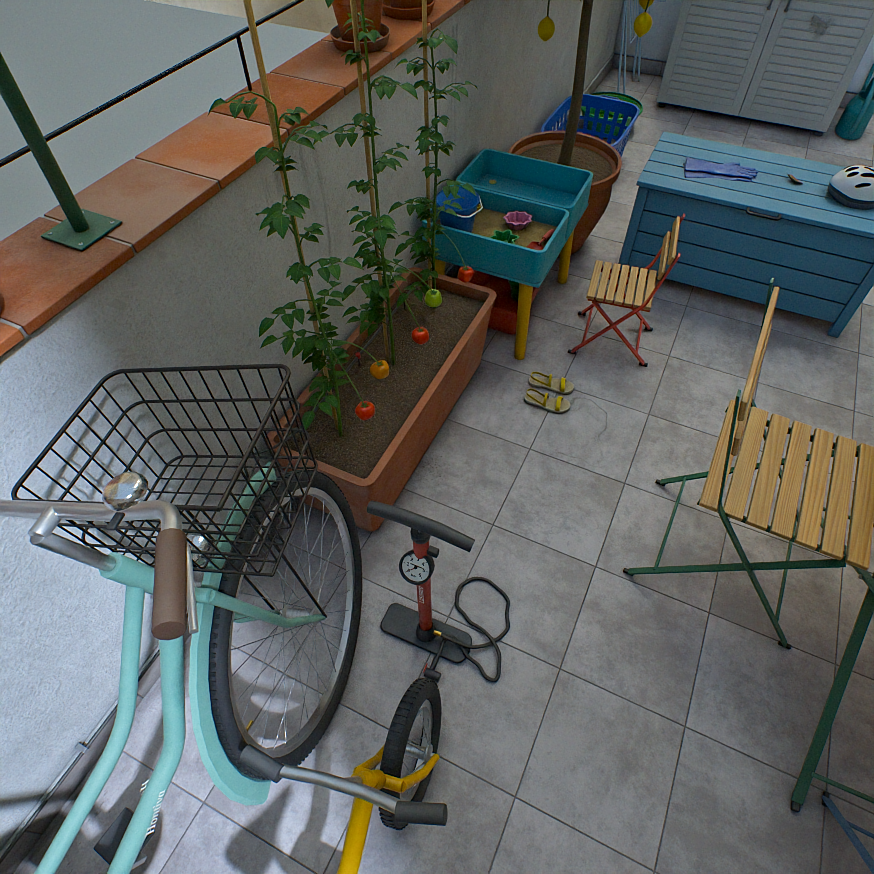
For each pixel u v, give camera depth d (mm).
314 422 1798
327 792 1465
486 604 1758
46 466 1096
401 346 1997
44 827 1414
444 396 2004
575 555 1853
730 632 1701
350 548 1655
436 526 1204
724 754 1510
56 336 1026
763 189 2285
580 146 2719
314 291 1709
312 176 1520
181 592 603
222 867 1374
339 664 1599
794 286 2378
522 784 1472
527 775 1484
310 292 1331
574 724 1555
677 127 3586
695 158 2439
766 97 3453
